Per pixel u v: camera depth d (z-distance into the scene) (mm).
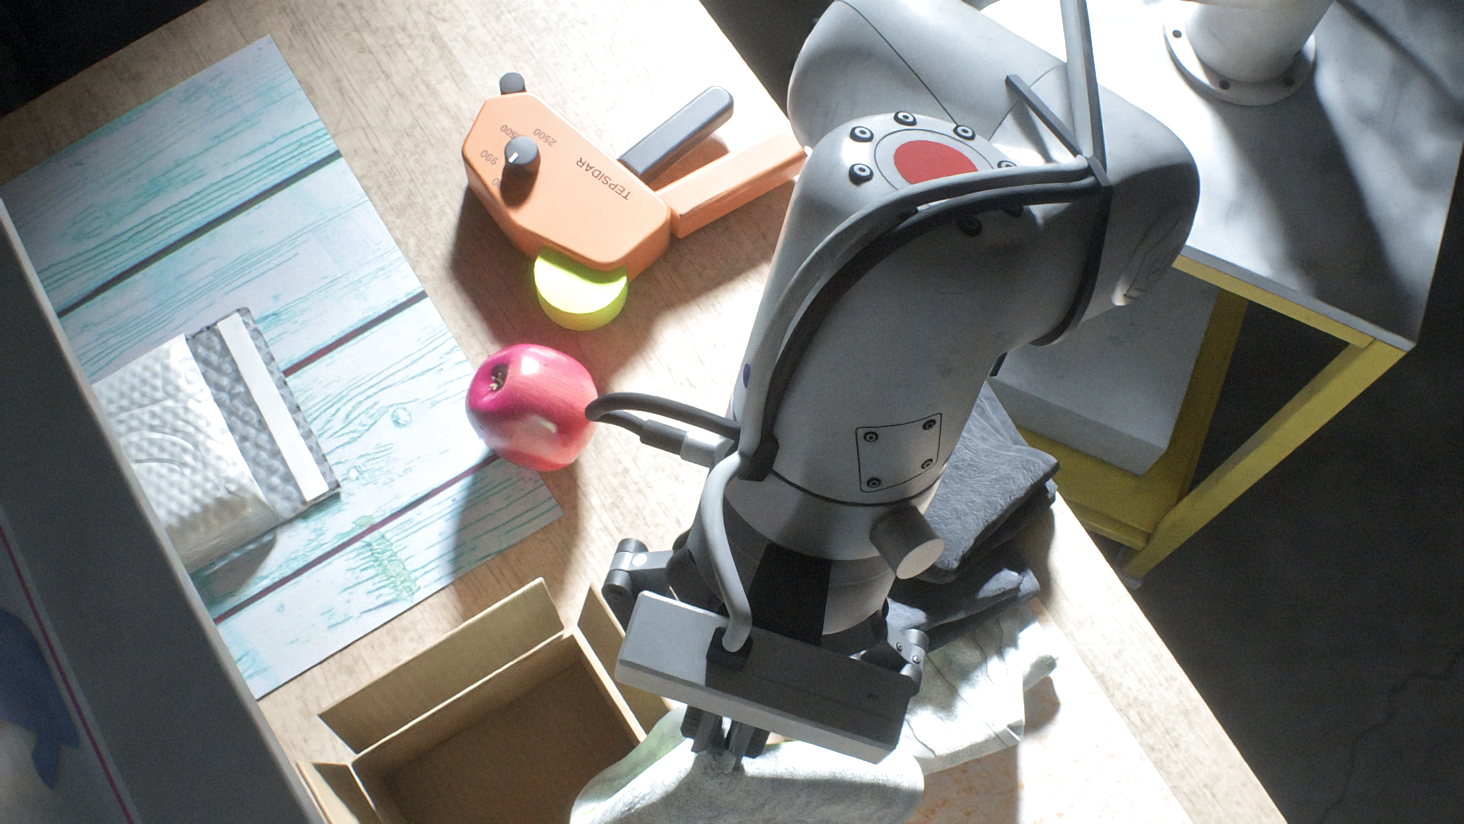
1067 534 1022
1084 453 1761
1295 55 1163
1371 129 1189
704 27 1131
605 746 962
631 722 885
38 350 403
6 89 1986
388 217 1075
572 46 1122
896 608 945
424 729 893
